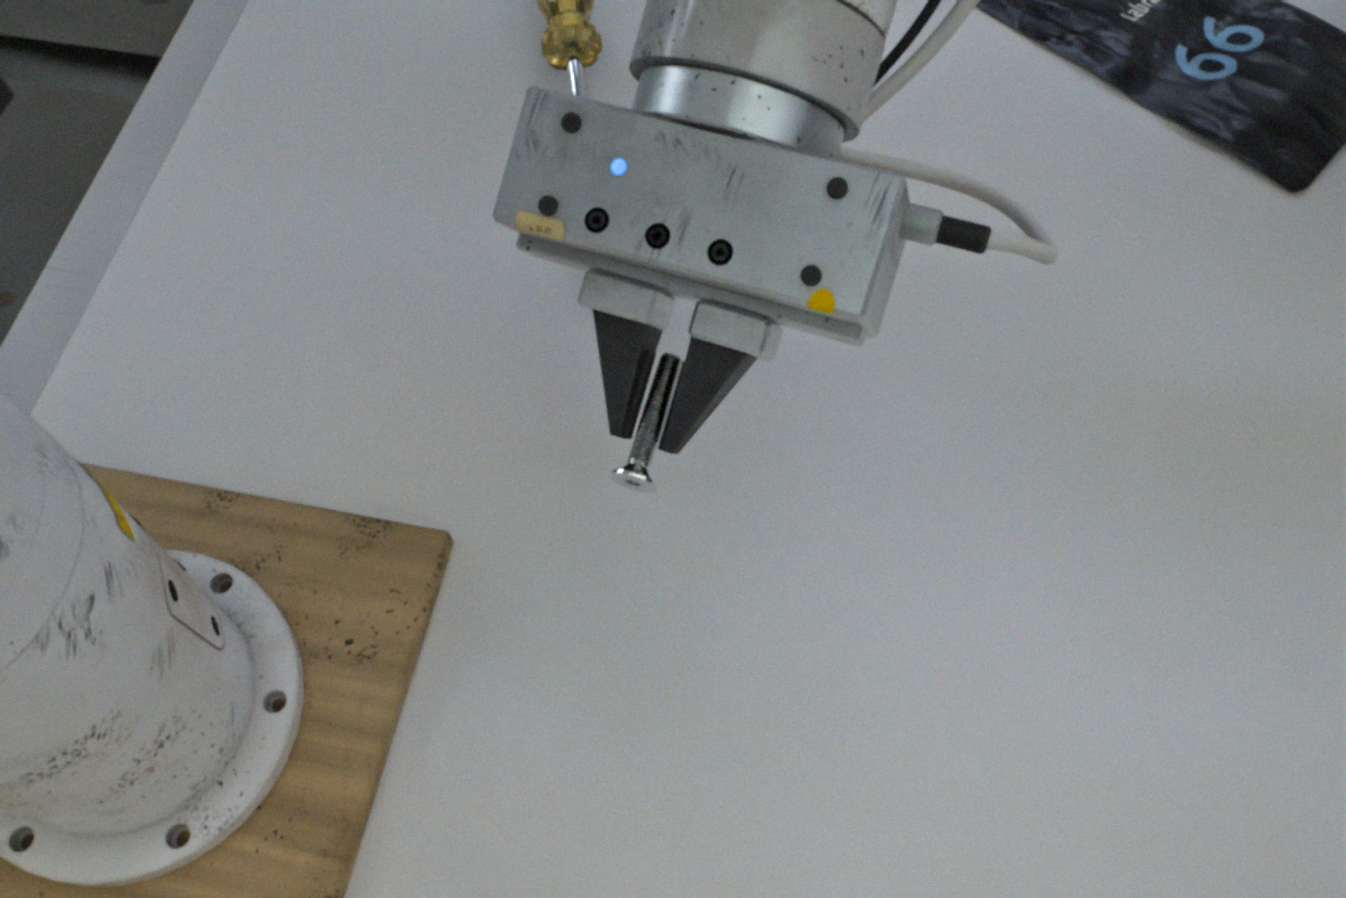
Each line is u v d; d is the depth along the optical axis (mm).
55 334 533
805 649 461
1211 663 459
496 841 426
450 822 429
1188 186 573
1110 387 519
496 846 425
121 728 343
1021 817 430
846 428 508
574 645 461
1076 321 535
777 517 488
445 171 576
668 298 370
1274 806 433
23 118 1762
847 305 324
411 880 419
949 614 468
